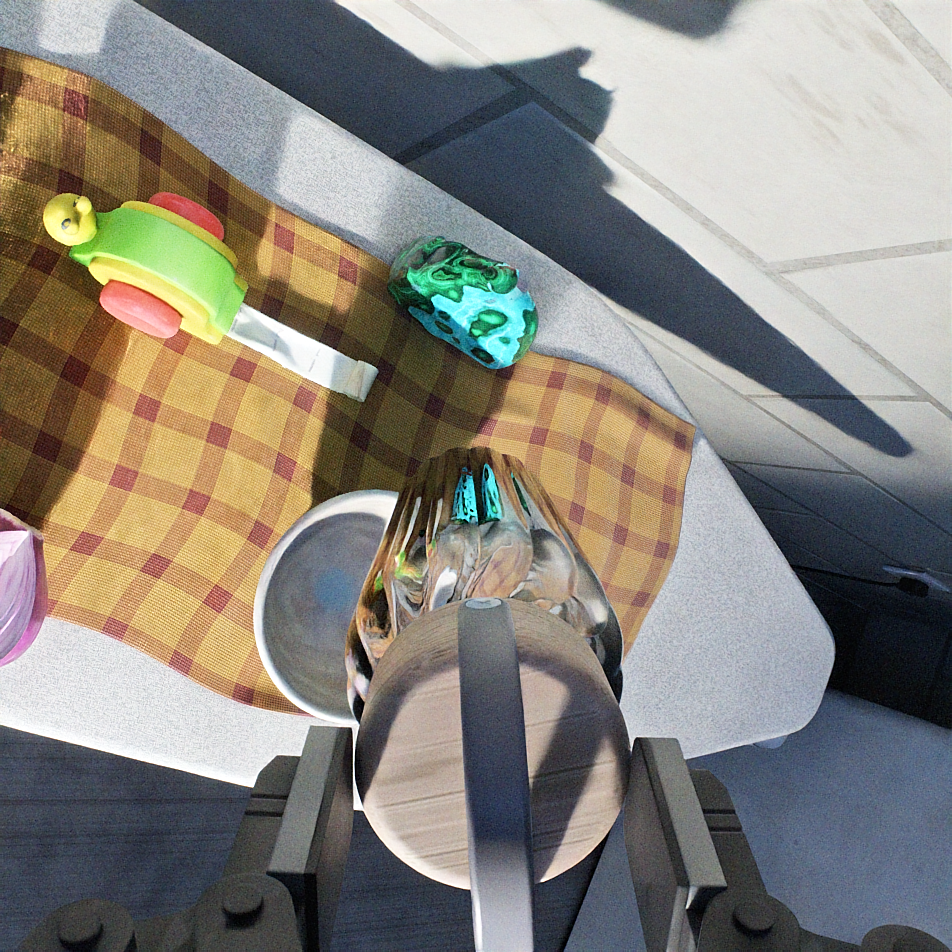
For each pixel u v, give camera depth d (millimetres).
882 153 467
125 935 104
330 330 521
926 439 861
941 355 671
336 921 1544
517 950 133
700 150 535
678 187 588
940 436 838
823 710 1483
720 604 693
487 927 127
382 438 542
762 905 110
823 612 2073
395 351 541
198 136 474
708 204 595
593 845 156
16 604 405
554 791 153
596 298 611
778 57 426
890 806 1325
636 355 630
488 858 123
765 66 437
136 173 460
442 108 605
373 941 1583
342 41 566
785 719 744
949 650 1944
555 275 591
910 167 468
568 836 154
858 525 1328
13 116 429
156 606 488
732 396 972
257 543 511
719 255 659
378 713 151
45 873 1301
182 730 503
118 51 450
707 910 111
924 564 1411
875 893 1291
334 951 1548
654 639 664
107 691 481
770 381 877
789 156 504
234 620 510
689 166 557
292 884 117
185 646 497
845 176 501
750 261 653
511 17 476
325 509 453
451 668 149
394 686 151
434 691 149
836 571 1790
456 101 589
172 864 1394
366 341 532
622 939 1639
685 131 521
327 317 519
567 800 153
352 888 1553
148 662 490
